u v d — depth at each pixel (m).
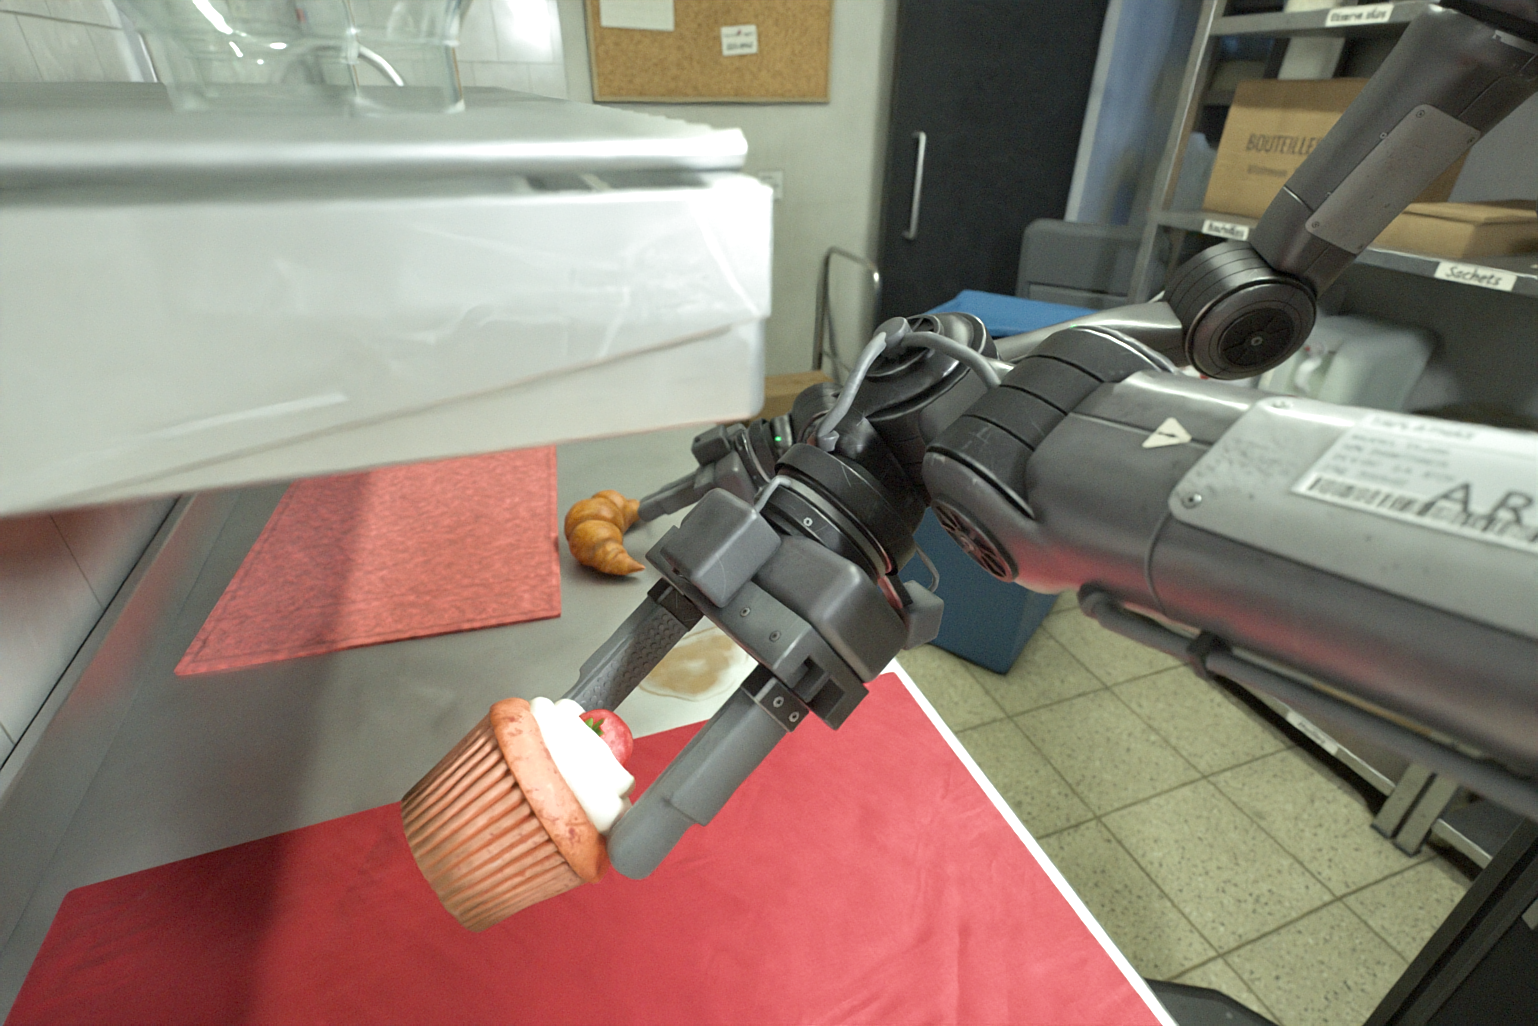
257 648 0.649
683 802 0.252
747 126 2.388
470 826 0.242
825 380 2.614
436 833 0.243
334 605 0.702
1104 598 0.219
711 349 0.164
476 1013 0.400
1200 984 1.275
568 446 1.023
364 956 0.426
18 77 0.632
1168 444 0.199
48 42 0.690
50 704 0.514
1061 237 2.185
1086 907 0.455
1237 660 0.186
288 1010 0.401
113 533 0.646
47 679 0.532
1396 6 1.280
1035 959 0.427
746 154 2.427
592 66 2.149
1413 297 1.717
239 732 0.571
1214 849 1.498
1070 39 2.381
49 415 0.119
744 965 0.422
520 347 0.139
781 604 0.264
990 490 0.233
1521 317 1.547
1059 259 2.223
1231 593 0.174
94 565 0.611
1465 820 1.427
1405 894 1.422
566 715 0.272
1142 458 0.201
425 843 0.242
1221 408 0.197
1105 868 1.459
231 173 0.126
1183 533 0.183
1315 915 1.383
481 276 0.131
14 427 0.118
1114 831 1.531
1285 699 0.175
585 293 0.139
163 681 0.619
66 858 0.480
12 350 0.114
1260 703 1.853
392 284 0.127
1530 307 1.531
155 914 0.447
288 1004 0.404
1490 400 1.616
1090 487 0.208
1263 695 1.730
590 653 0.652
